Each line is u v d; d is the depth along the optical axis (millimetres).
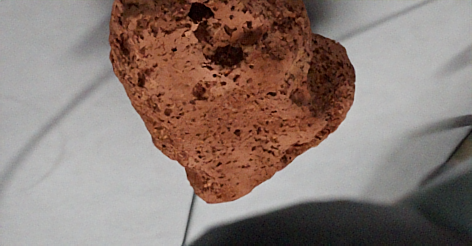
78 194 318
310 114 237
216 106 223
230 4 207
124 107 282
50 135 285
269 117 235
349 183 359
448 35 290
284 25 216
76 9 240
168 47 209
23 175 300
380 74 300
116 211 334
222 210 353
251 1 210
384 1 268
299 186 351
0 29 240
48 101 270
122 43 218
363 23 275
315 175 347
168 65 211
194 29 207
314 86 242
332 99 245
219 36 213
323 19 268
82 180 311
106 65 263
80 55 256
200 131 231
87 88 269
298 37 218
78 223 335
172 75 213
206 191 260
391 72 300
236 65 212
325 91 244
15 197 310
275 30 215
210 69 213
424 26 283
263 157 250
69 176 307
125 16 209
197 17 208
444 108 328
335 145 332
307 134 245
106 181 315
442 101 324
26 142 285
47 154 293
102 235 347
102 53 258
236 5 208
